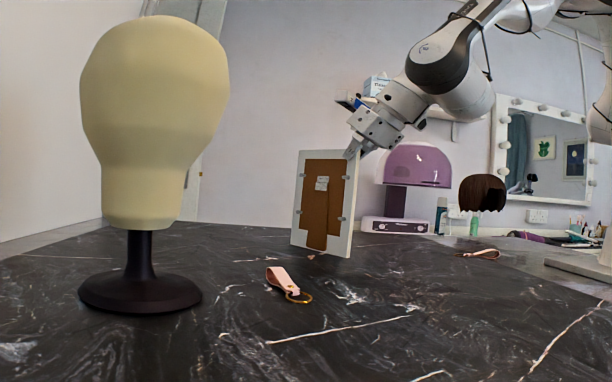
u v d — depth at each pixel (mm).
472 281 529
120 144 296
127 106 280
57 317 260
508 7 461
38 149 580
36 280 339
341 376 232
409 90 596
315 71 1723
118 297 307
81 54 675
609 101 565
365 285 487
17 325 222
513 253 820
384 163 1465
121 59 270
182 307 331
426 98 601
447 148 1820
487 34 1831
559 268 631
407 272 579
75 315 274
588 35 1930
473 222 1628
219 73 333
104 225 797
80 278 380
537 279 540
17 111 488
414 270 596
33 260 413
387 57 1764
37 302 280
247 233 891
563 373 213
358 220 1777
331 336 305
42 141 591
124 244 610
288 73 1708
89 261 462
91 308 298
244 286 441
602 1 445
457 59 456
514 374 224
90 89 281
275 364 244
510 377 220
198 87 309
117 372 197
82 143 772
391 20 1759
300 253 688
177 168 342
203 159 1677
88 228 730
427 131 1803
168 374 209
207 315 330
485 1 467
